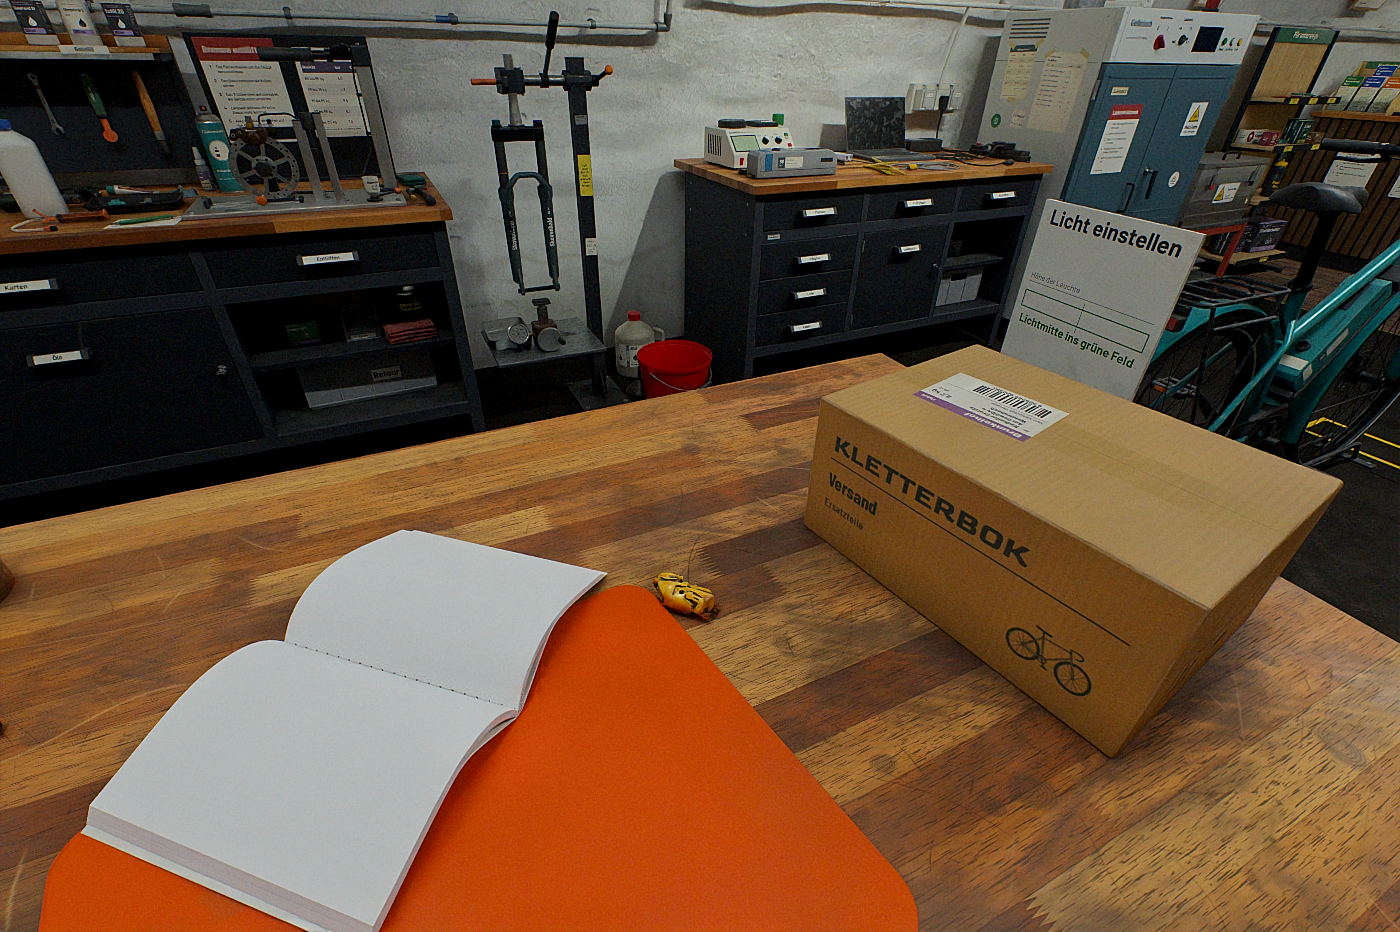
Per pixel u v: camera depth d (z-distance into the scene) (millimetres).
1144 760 412
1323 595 1738
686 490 658
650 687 451
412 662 448
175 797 363
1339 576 1803
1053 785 397
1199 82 2833
